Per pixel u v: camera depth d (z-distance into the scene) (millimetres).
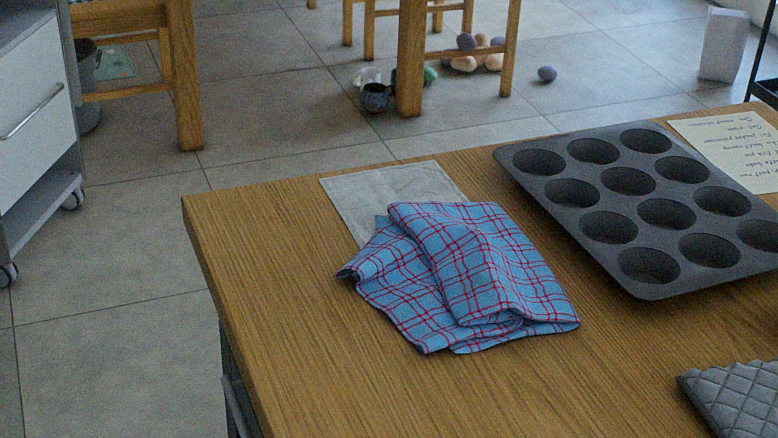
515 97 3532
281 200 1236
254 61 3715
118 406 2194
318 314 1052
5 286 2520
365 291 1083
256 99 3455
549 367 994
